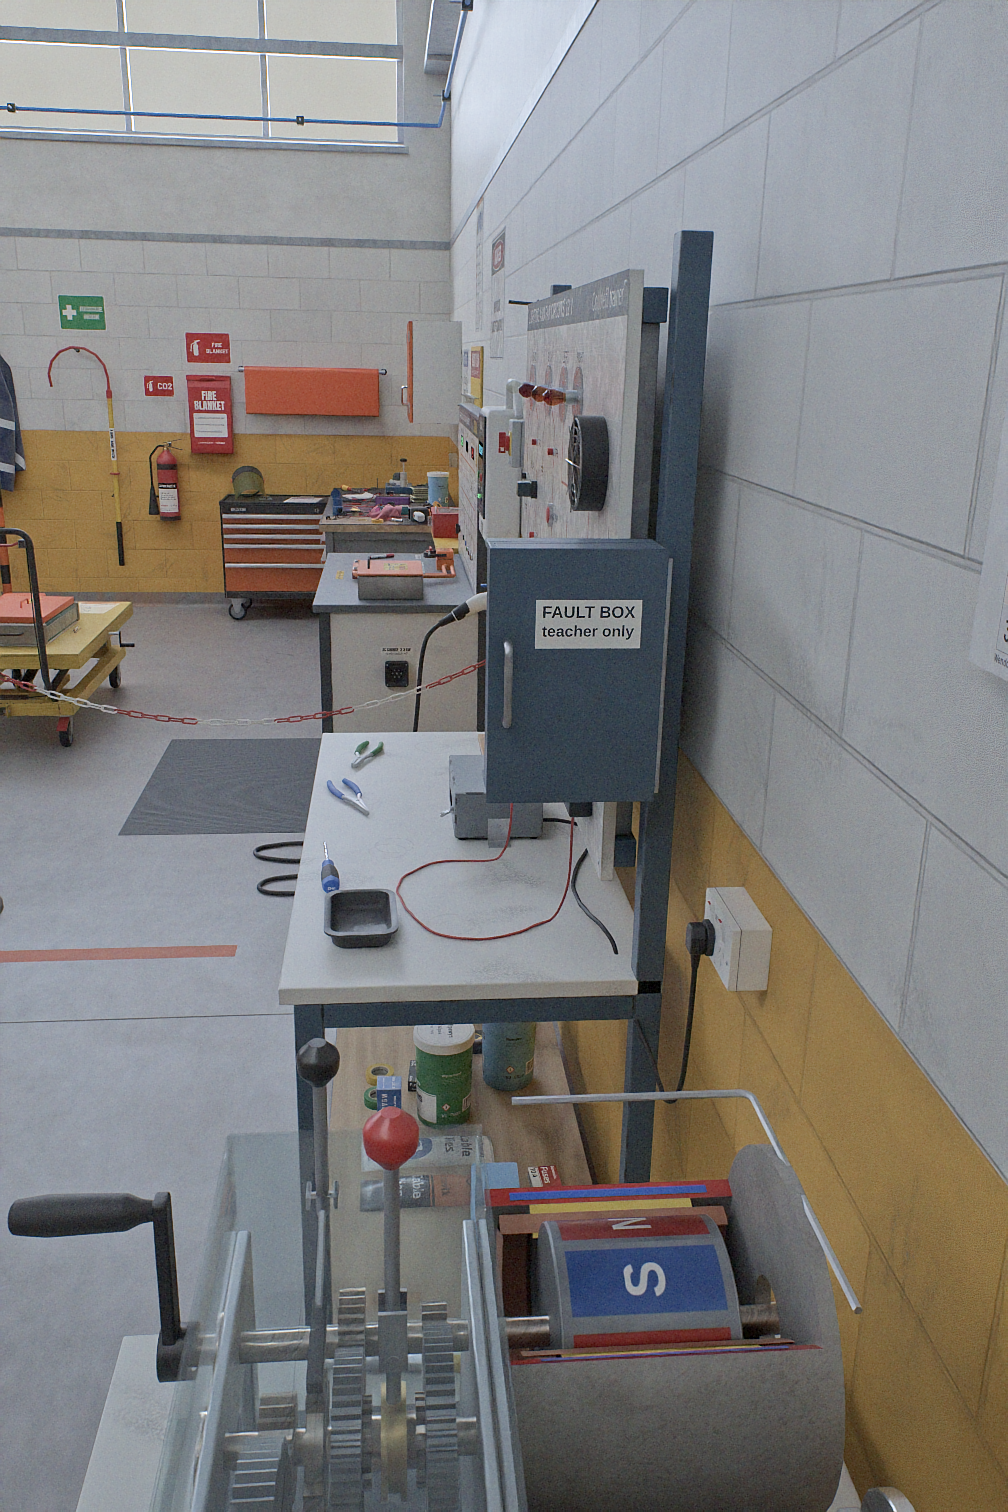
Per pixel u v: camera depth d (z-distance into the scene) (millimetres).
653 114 1920
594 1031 2569
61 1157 2753
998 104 842
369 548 6404
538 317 2346
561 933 1851
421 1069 2463
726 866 1538
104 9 7672
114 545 8519
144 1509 991
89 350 8063
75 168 7771
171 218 7907
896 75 1009
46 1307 2325
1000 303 840
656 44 1895
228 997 3443
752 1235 929
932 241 944
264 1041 3227
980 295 868
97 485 8384
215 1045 3204
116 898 4049
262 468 8444
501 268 4470
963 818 900
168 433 8318
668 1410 764
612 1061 2360
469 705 4562
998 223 842
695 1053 1708
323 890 1983
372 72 7901
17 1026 3278
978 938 879
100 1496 1001
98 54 7737
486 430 3812
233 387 8262
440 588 4713
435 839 2201
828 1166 1189
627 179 2130
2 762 5351
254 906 4009
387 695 4521
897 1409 1033
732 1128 1525
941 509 931
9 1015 3331
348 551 6399
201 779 5175
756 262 1391
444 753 2678
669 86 1811
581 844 2192
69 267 7945
